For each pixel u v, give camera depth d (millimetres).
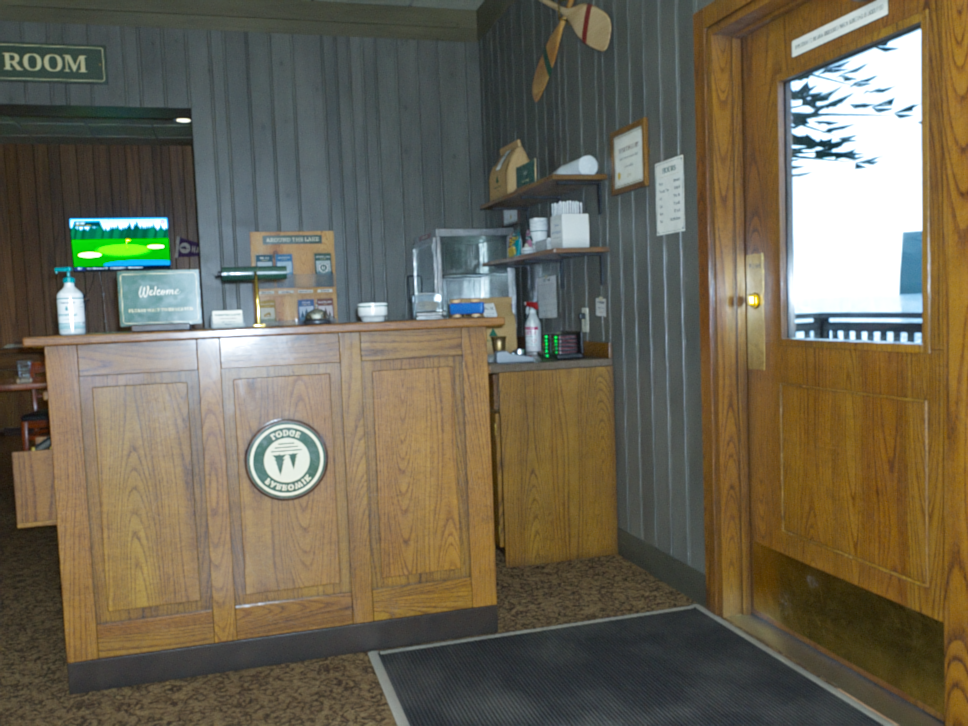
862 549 2607
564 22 4282
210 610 2851
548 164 4619
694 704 2507
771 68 2901
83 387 2719
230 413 2844
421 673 2793
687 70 3211
